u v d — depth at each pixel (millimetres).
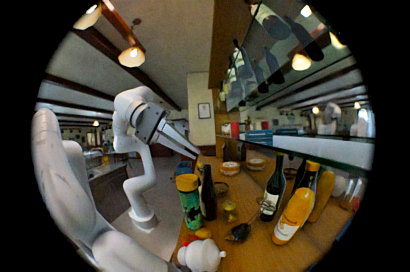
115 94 2058
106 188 646
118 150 313
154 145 5474
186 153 209
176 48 1120
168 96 3274
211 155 1464
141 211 305
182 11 431
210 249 123
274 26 85
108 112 3112
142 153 403
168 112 207
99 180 582
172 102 3791
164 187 2078
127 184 299
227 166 771
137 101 185
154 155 5507
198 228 263
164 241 239
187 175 297
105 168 931
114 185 787
